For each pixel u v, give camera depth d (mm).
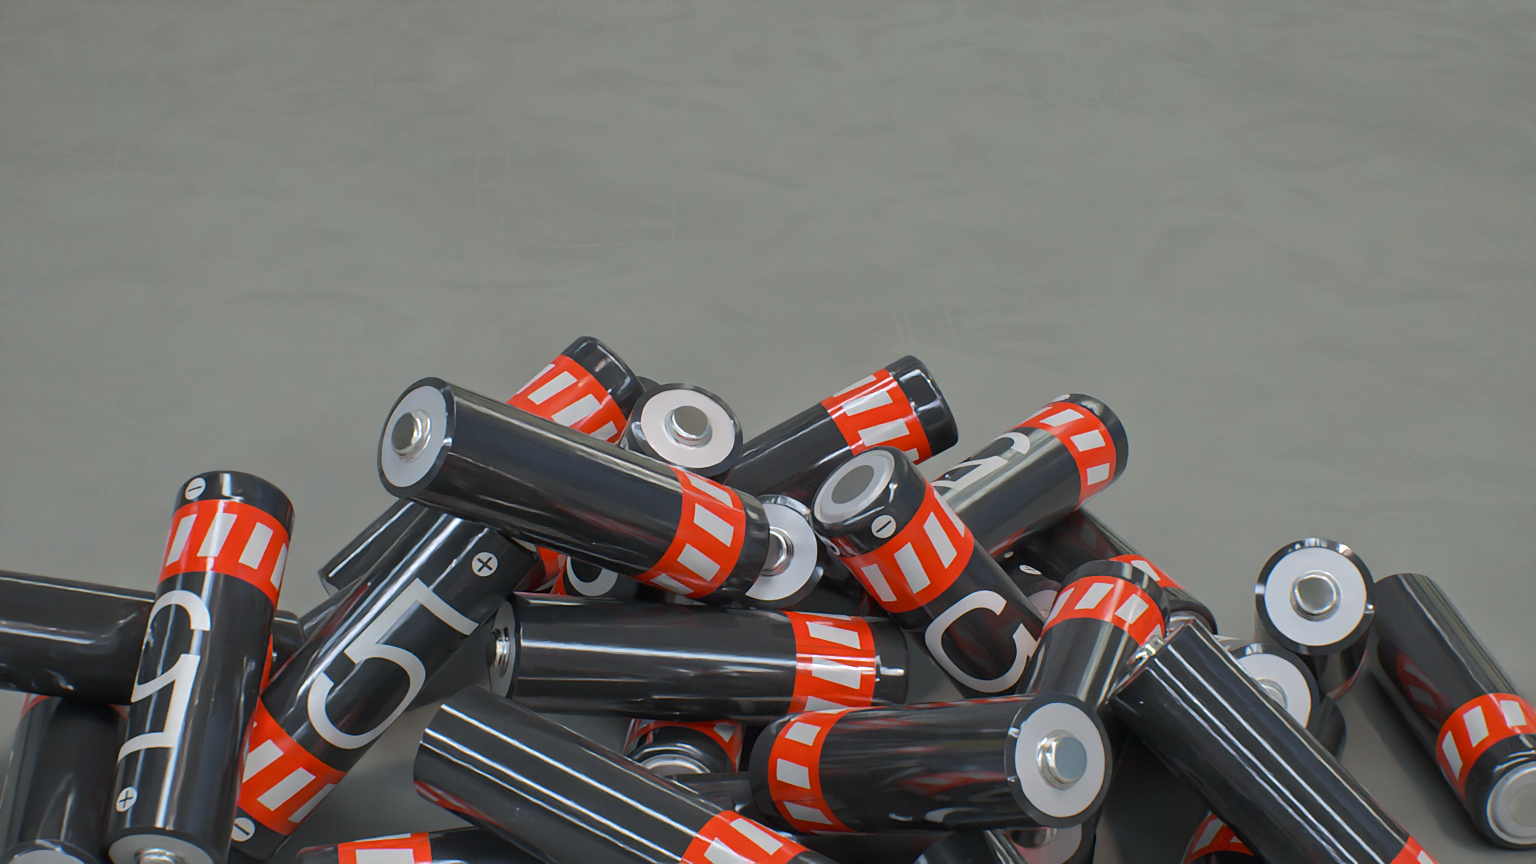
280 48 681
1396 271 589
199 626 384
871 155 635
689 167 625
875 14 718
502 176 616
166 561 392
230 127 635
